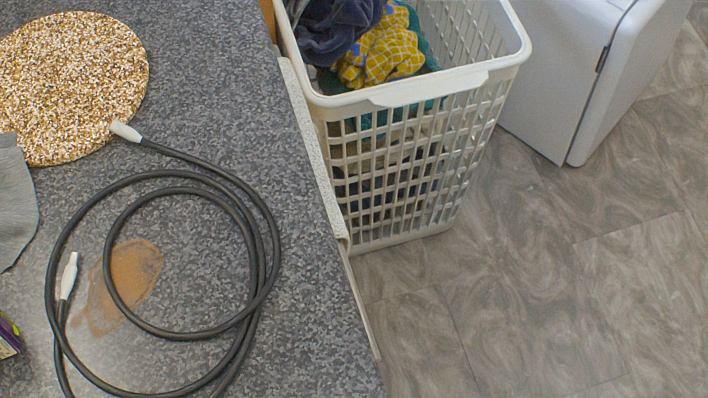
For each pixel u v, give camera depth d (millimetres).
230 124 753
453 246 1713
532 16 1539
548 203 1768
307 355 641
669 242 1721
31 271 674
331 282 674
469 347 1599
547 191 1784
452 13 1480
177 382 628
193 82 778
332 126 1547
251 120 756
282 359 639
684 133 1871
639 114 1896
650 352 1592
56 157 722
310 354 642
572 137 1710
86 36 796
